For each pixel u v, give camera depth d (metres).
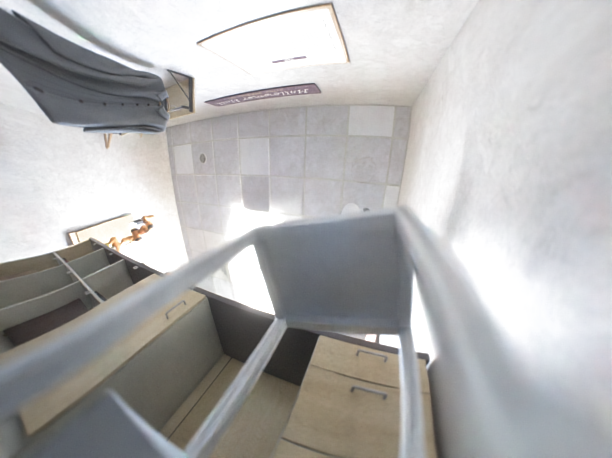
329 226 0.474
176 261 4.172
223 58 1.101
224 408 0.370
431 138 1.203
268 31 0.837
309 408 0.533
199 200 3.642
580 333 0.205
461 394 0.067
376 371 0.657
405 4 0.569
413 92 1.569
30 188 1.630
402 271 0.449
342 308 0.598
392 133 2.169
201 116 2.776
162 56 0.939
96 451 0.111
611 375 0.187
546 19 0.319
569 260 0.226
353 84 1.593
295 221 0.544
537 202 0.301
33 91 0.625
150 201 3.357
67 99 0.695
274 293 0.625
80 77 0.740
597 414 0.193
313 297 0.622
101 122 0.839
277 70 1.350
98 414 0.134
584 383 0.200
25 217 1.628
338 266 0.548
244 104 2.301
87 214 2.257
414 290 1.190
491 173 0.502
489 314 0.100
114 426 0.123
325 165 2.592
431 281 0.152
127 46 0.780
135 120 1.060
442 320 0.111
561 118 0.260
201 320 1.013
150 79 1.050
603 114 0.222
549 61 0.294
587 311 0.202
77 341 0.160
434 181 1.093
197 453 0.266
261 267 0.603
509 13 0.401
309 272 0.591
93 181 2.265
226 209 3.478
